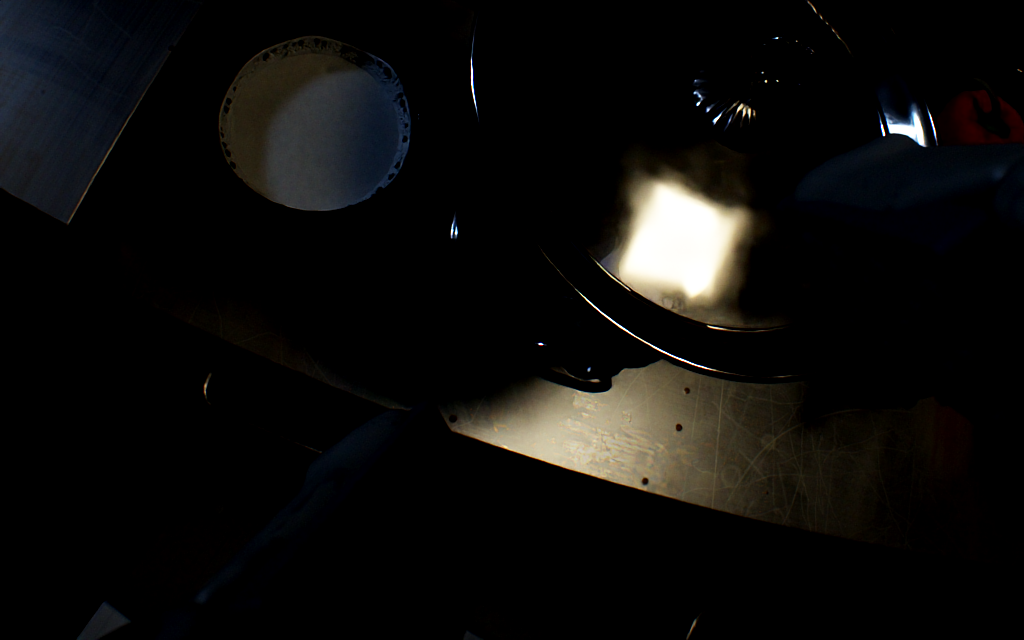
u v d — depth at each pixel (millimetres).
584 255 237
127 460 916
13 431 682
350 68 310
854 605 915
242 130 281
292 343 363
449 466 64
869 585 616
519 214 217
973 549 440
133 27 320
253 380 872
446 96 461
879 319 51
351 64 311
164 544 872
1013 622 669
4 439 657
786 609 953
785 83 254
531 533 1080
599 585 1073
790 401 447
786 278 253
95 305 652
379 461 54
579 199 240
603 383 299
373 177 292
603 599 1063
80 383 938
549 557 1070
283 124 288
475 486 65
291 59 302
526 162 245
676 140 256
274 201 272
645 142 253
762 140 264
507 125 251
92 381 947
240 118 282
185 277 357
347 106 302
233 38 426
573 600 1048
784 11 312
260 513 945
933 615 781
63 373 934
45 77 293
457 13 491
